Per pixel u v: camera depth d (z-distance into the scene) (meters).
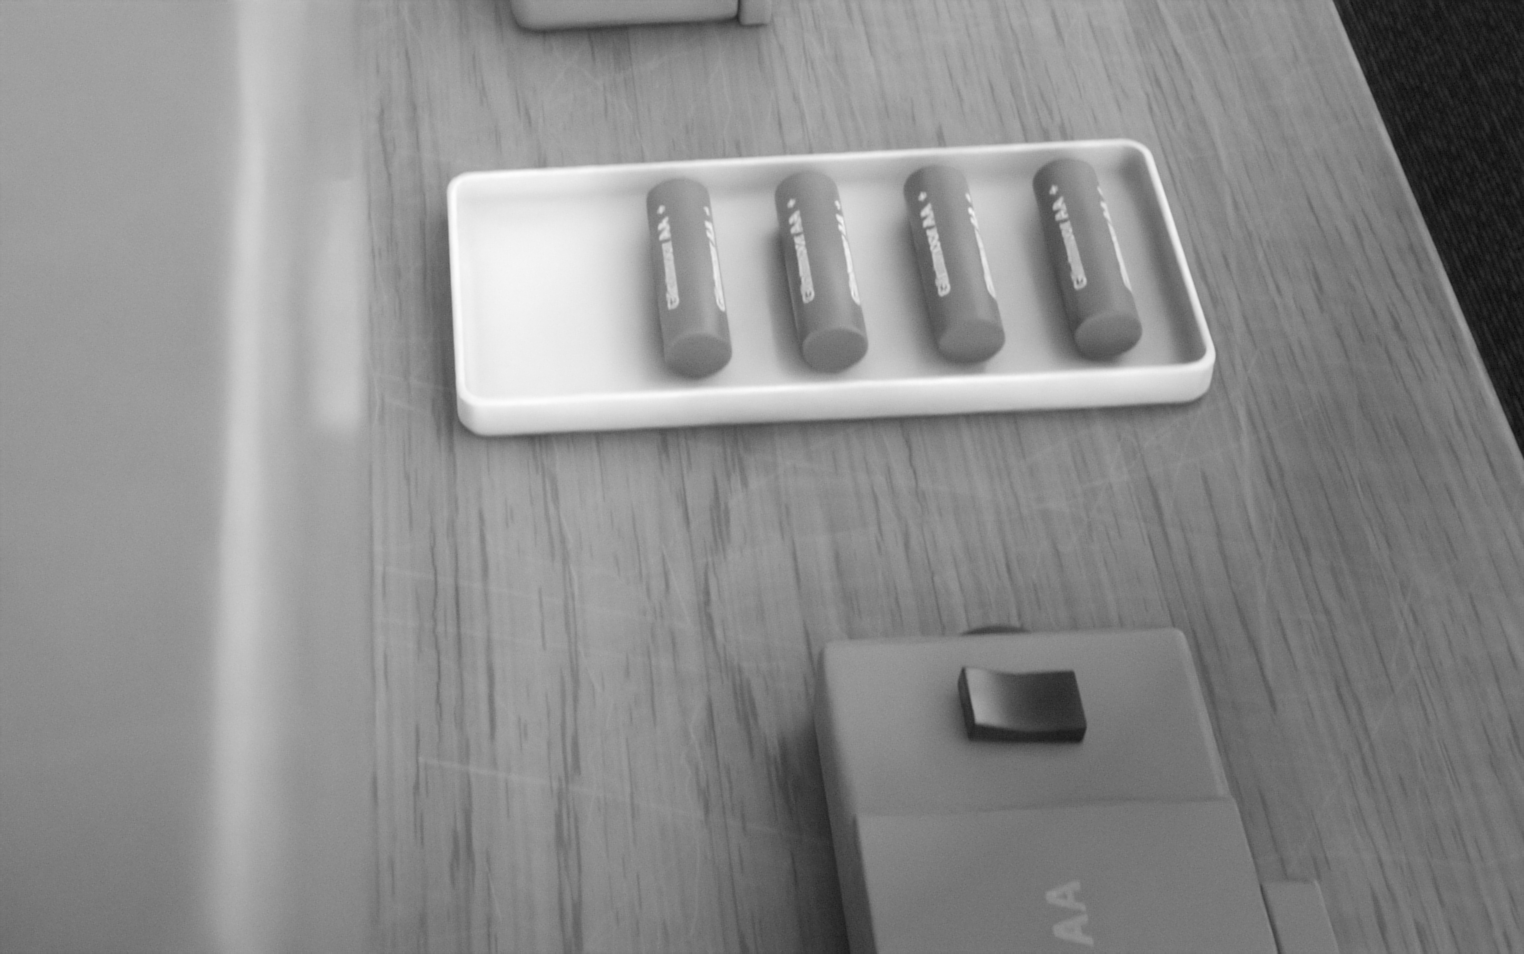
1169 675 0.536
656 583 0.590
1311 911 0.493
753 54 0.712
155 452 0.072
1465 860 0.530
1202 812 0.509
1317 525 0.591
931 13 0.720
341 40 0.107
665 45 0.717
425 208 0.679
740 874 0.538
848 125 0.691
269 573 0.070
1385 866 0.530
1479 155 1.936
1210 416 0.614
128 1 0.086
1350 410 0.613
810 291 0.627
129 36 0.085
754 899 0.533
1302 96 0.688
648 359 0.635
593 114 0.700
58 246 0.078
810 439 0.617
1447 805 0.539
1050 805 0.513
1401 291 0.638
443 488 0.613
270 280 0.078
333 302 0.090
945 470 0.608
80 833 0.064
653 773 0.556
